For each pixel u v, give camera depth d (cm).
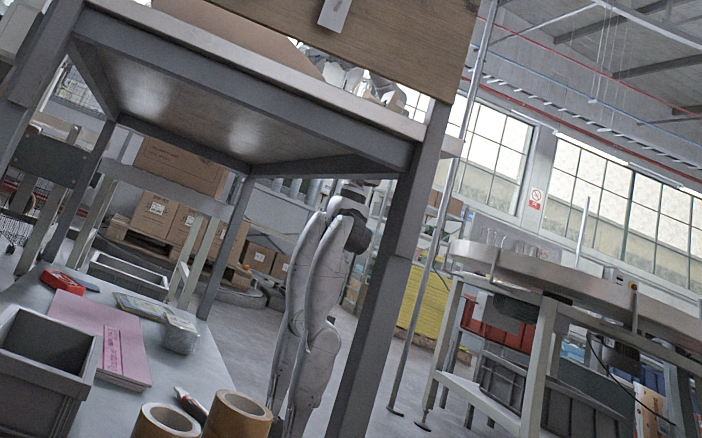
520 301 225.4
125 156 560.0
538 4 1012.3
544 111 1035.4
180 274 256.1
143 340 135.9
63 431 71.4
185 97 116.4
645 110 1081.6
